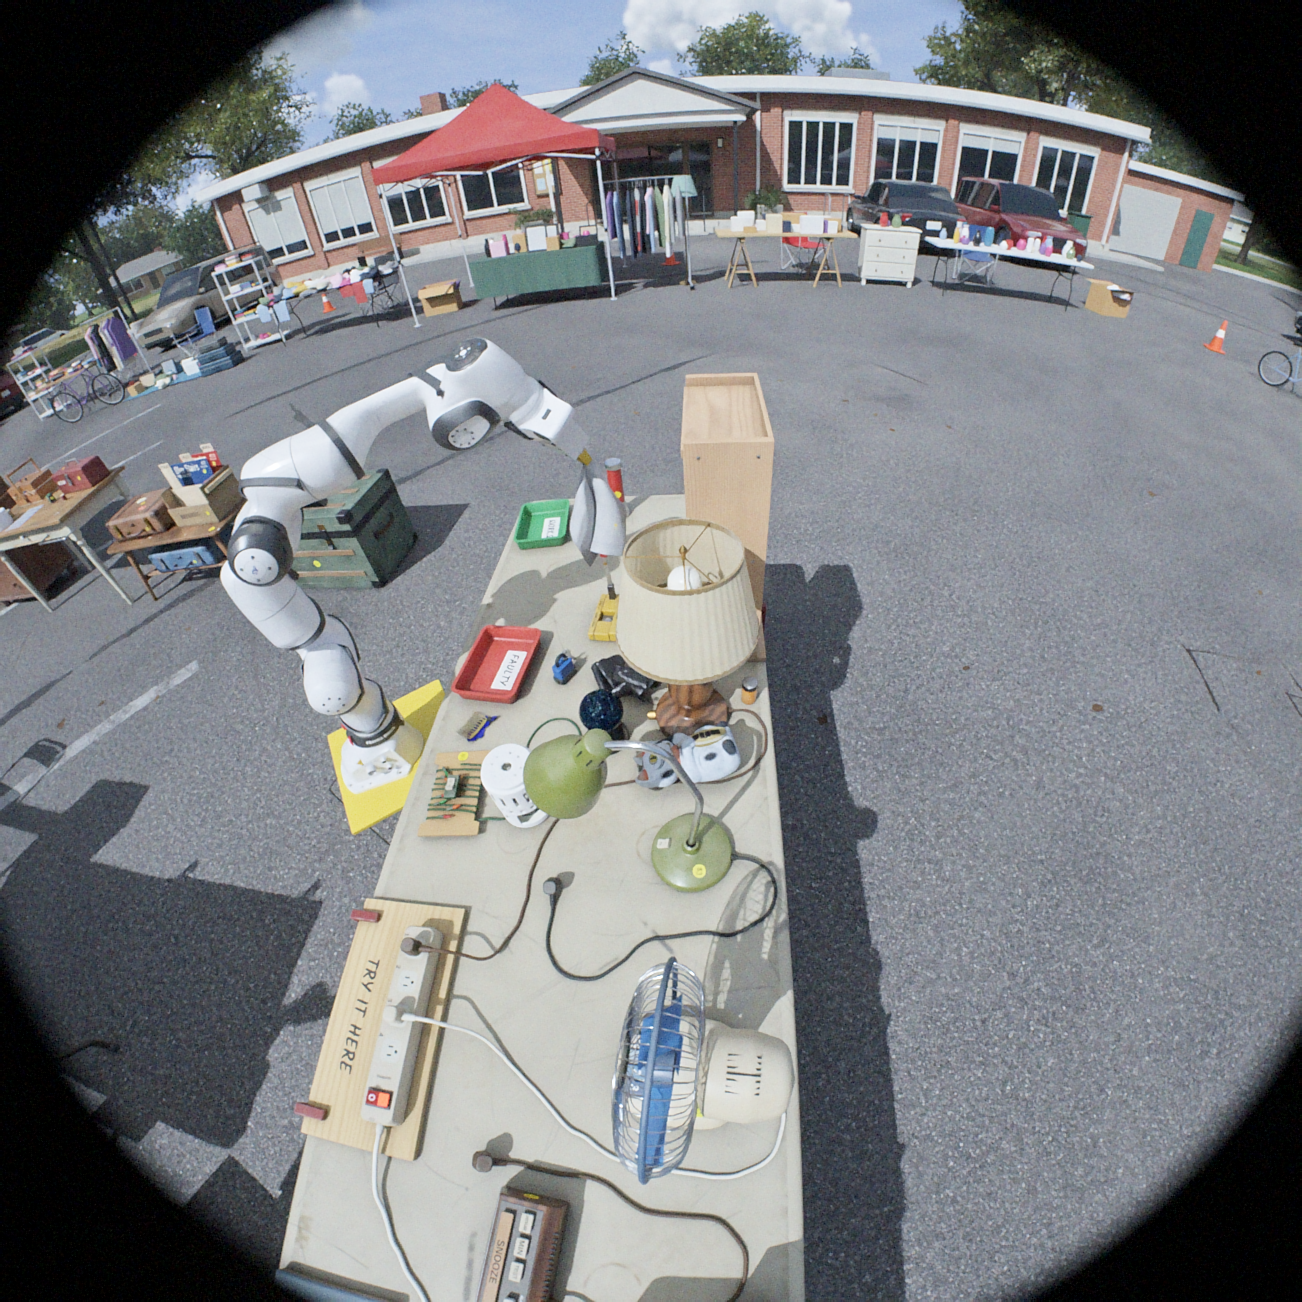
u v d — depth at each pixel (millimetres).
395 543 2812
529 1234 517
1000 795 1727
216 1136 1084
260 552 732
